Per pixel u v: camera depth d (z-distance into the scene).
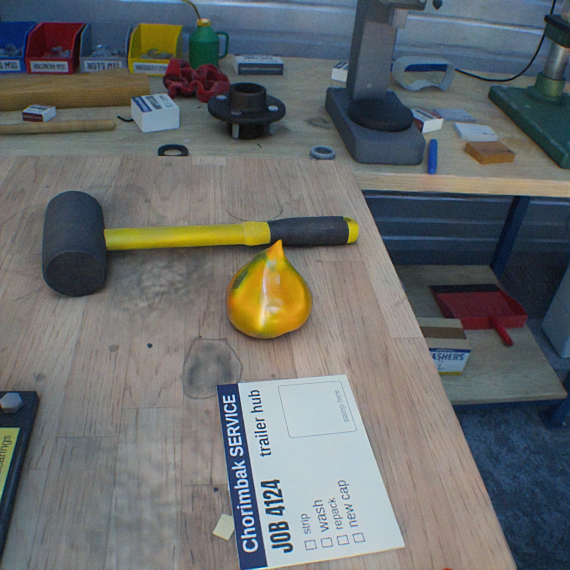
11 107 1.058
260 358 0.472
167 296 0.523
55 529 0.340
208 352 0.472
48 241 0.491
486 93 1.396
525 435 1.573
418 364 0.483
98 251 0.494
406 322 0.524
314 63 1.443
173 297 0.522
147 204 0.644
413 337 0.509
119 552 0.334
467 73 1.488
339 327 0.511
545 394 1.512
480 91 1.403
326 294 0.546
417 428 0.429
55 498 0.357
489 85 1.453
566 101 1.314
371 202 1.984
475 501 0.383
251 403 0.432
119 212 0.626
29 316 0.485
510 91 1.320
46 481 0.365
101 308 0.502
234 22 1.557
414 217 2.061
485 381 1.532
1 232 0.578
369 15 1.019
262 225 0.580
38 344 0.461
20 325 0.476
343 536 0.353
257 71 1.323
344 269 0.580
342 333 0.505
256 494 0.372
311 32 1.599
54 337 0.469
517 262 2.235
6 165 0.691
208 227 0.563
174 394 0.434
